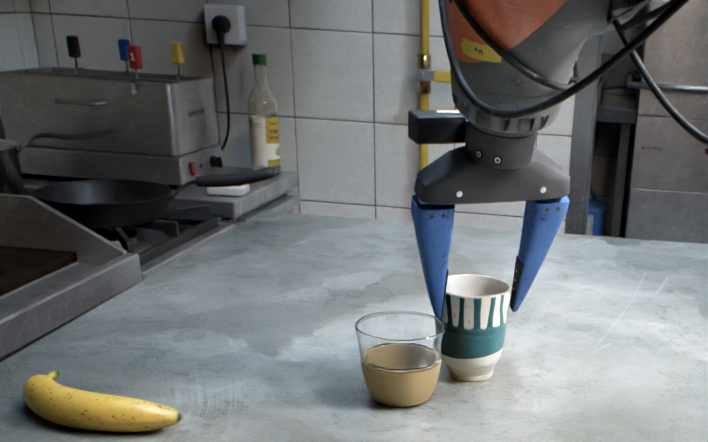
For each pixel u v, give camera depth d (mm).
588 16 714
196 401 894
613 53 4415
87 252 1521
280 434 837
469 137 810
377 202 2295
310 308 1173
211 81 2036
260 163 2141
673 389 985
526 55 720
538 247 909
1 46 2110
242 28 2135
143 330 1068
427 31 2078
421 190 822
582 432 874
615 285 1342
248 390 925
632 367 1039
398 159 2243
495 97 748
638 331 1156
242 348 1031
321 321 1129
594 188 4700
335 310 1171
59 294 1312
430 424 873
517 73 731
